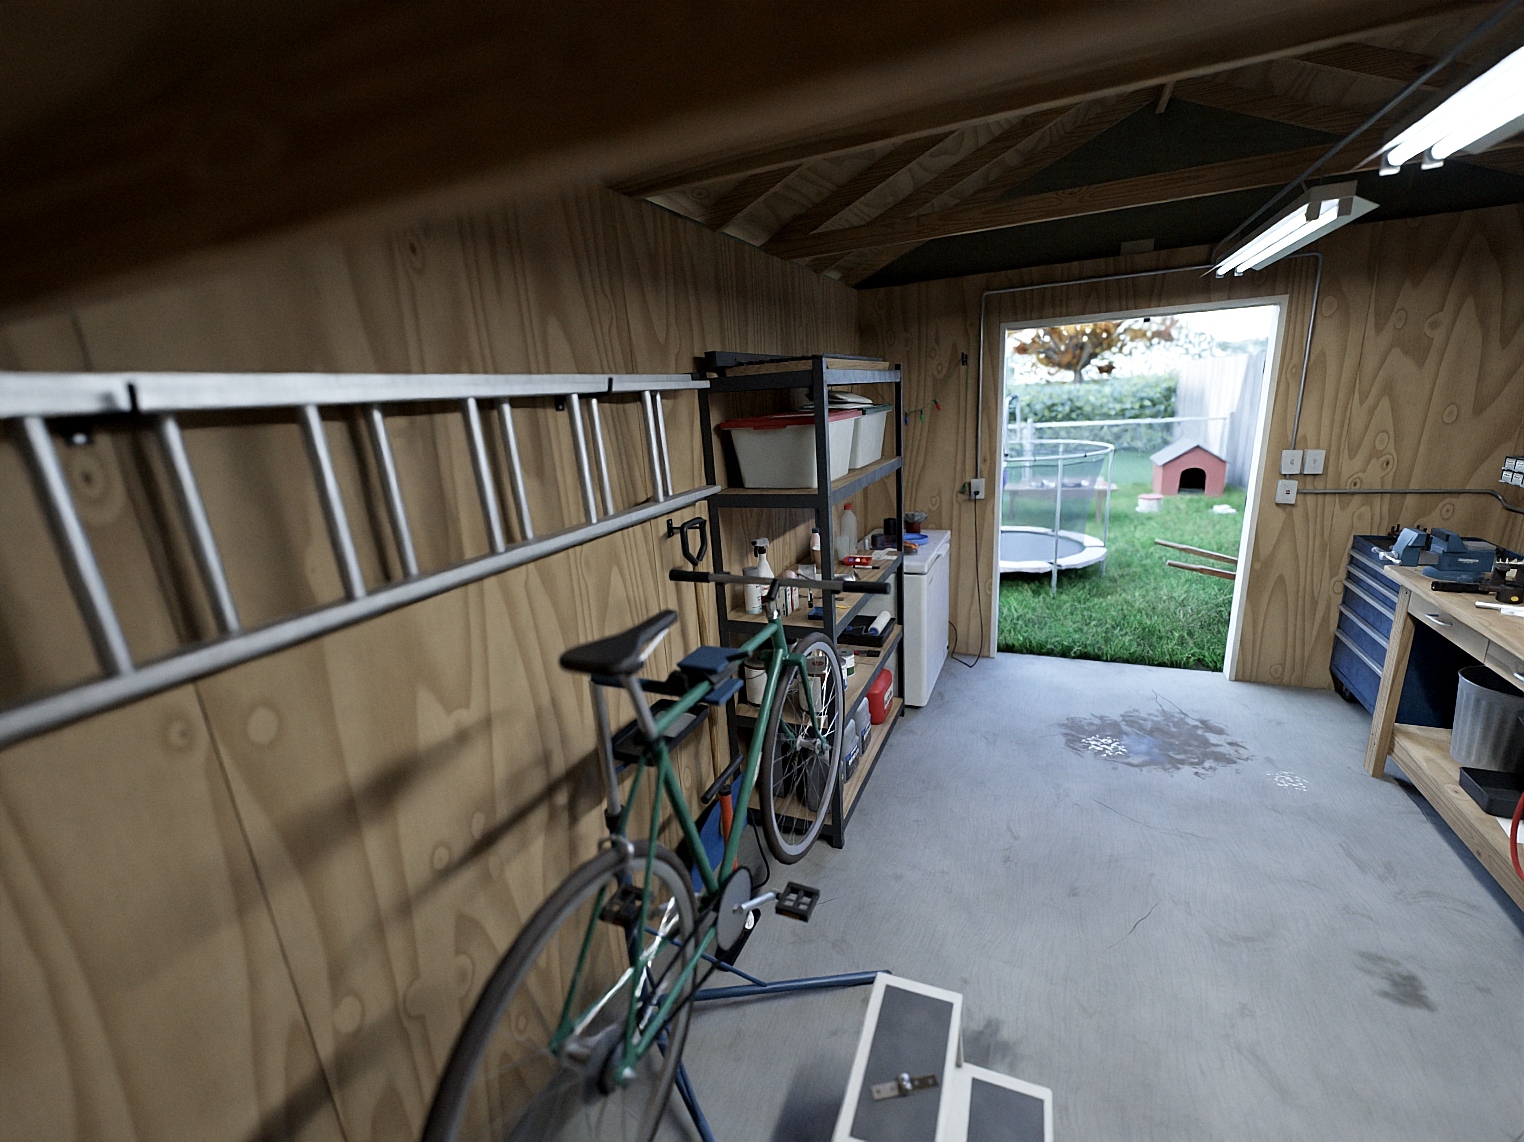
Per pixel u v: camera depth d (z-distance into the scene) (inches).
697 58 10.39
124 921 35.56
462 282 53.29
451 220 52.04
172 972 37.67
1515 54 34.66
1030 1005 72.99
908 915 86.52
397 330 48.32
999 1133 53.80
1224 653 154.58
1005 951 80.08
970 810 106.79
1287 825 98.38
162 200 16.63
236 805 40.23
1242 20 8.64
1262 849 93.90
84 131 17.14
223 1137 40.52
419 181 13.23
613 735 75.22
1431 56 92.91
